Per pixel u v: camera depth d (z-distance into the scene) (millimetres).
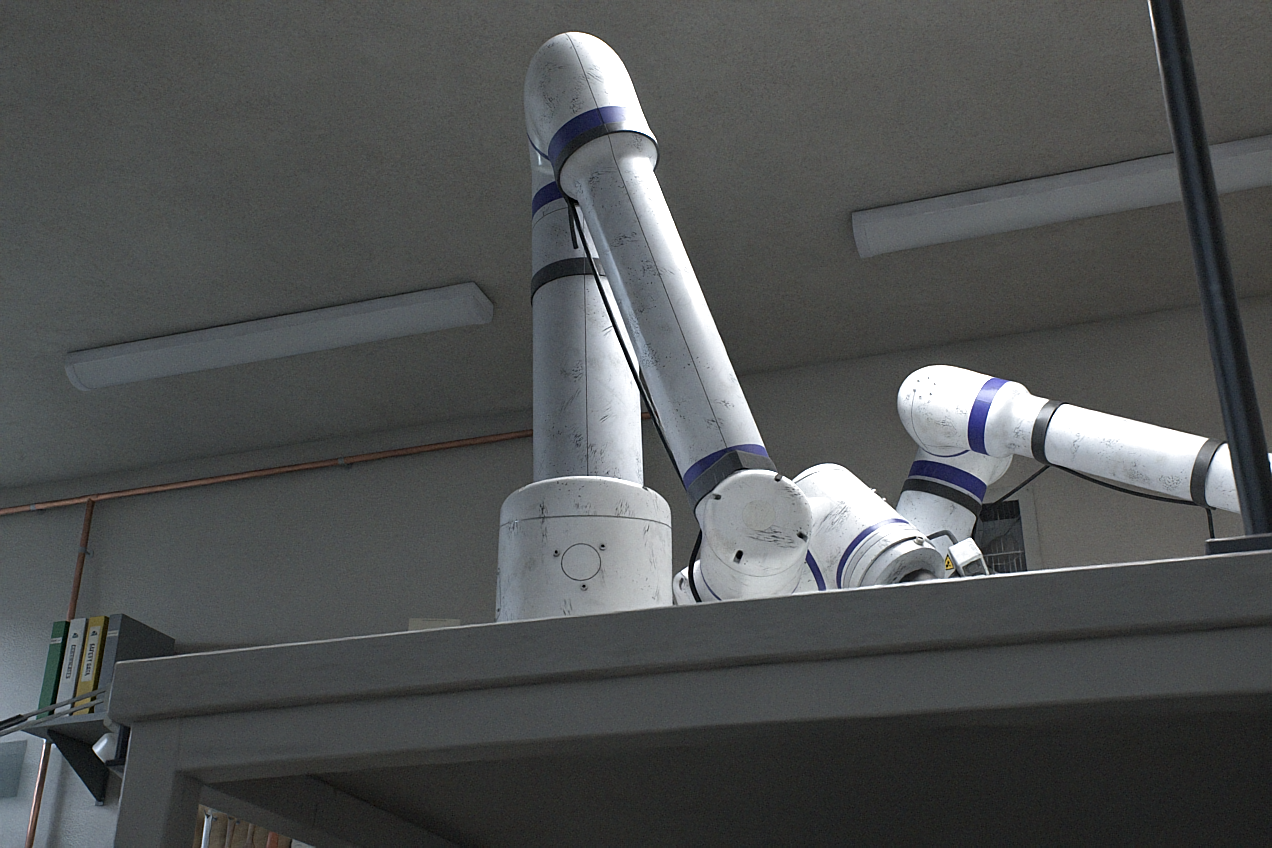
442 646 849
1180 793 1066
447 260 3909
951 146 3478
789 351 4346
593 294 1695
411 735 843
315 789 1029
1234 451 804
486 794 1081
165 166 3548
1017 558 4174
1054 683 757
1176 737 932
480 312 4007
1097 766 1000
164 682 891
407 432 4782
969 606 774
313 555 4704
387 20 3097
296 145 3473
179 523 4920
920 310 4139
